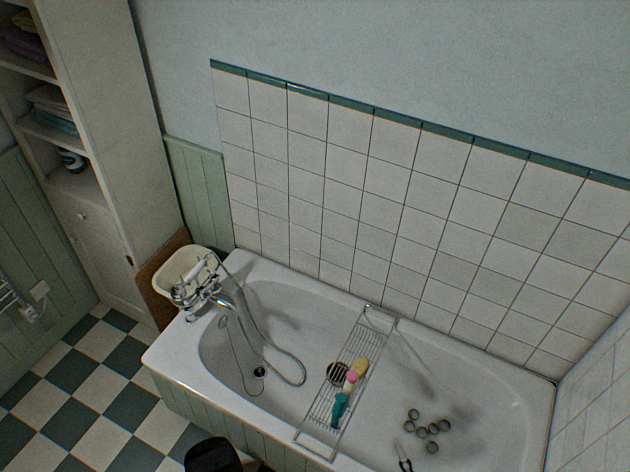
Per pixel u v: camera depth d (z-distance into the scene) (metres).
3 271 2.062
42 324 2.378
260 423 1.688
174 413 2.270
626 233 1.285
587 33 1.034
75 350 2.489
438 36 1.190
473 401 1.998
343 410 1.624
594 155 1.199
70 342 2.521
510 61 1.147
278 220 1.989
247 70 1.543
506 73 1.170
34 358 2.407
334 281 2.087
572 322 1.585
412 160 1.463
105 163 1.727
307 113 1.540
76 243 2.291
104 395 2.324
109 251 2.168
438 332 1.961
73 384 2.360
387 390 2.211
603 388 1.372
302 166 1.710
